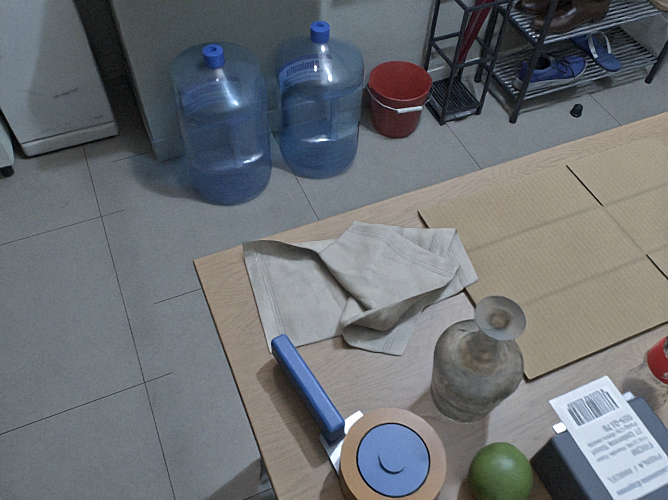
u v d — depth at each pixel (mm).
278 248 817
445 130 2150
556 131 2165
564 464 592
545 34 1888
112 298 1697
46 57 1753
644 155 946
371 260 791
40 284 1717
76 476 1408
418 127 2155
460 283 791
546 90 2300
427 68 2140
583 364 736
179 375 1565
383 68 2075
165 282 1734
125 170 1989
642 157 943
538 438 679
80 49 1776
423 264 809
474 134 2143
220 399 1530
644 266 818
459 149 2095
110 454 1440
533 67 1987
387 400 701
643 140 967
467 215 862
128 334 1631
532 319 763
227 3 1686
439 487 592
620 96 2293
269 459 657
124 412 1502
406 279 793
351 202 1936
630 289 795
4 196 1907
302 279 795
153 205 1903
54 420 1485
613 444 601
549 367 724
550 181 907
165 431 1477
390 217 865
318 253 805
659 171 926
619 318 768
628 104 2266
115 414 1499
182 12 1653
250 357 728
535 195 889
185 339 1628
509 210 870
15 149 2031
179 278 1743
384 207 876
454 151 2088
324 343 742
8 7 1607
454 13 2051
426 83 2050
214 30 1734
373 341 744
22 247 1792
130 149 2047
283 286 787
